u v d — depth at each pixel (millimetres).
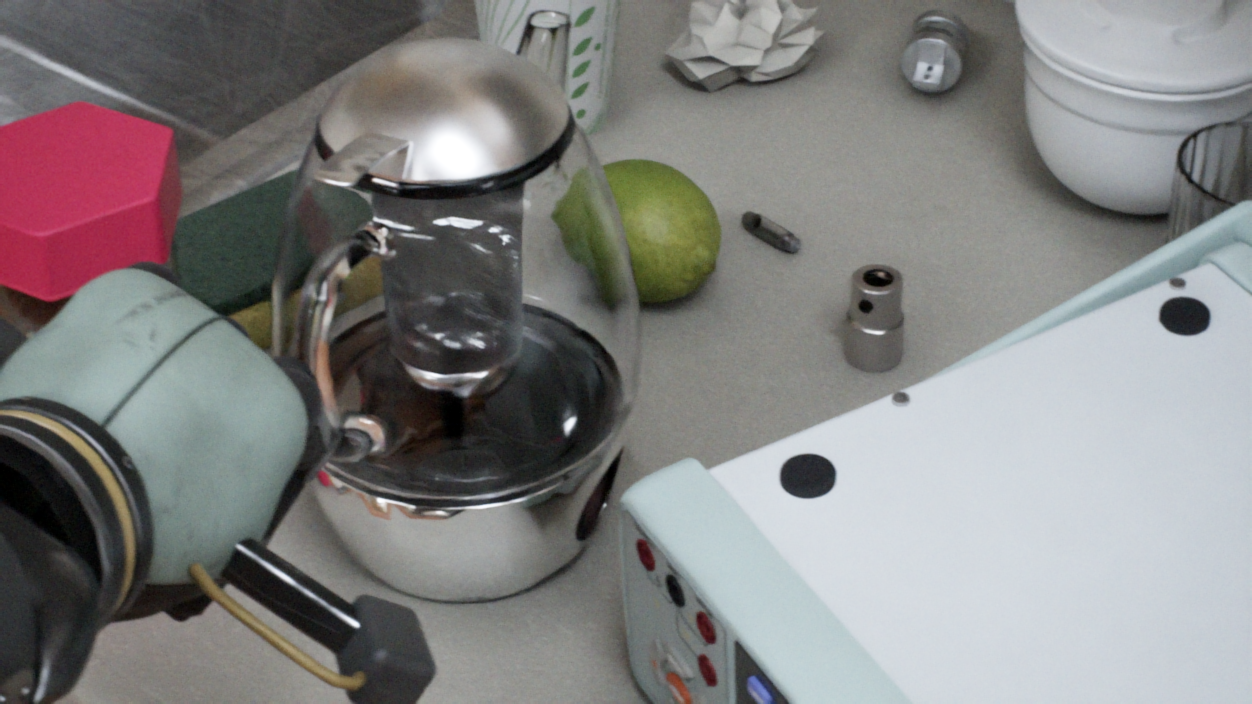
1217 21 1004
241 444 590
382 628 588
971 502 756
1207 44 997
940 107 1130
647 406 954
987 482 763
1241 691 686
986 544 741
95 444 555
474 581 849
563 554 861
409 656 584
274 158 1092
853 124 1118
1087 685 692
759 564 737
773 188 1076
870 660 703
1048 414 786
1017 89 1143
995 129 1114
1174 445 771
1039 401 792
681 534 752
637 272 976
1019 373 803
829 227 1051
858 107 1130
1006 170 1087
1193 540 736
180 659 843
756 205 1065
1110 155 1012
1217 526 740
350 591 871
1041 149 1047
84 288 604
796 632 714
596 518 880
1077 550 736
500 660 843
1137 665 697
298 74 1354
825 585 732
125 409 570
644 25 1192
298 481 663
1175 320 814
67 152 809
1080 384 797
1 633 482
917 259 1032
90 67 1484
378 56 797
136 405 571
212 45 1394
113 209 781
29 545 529
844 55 1168
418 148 763
